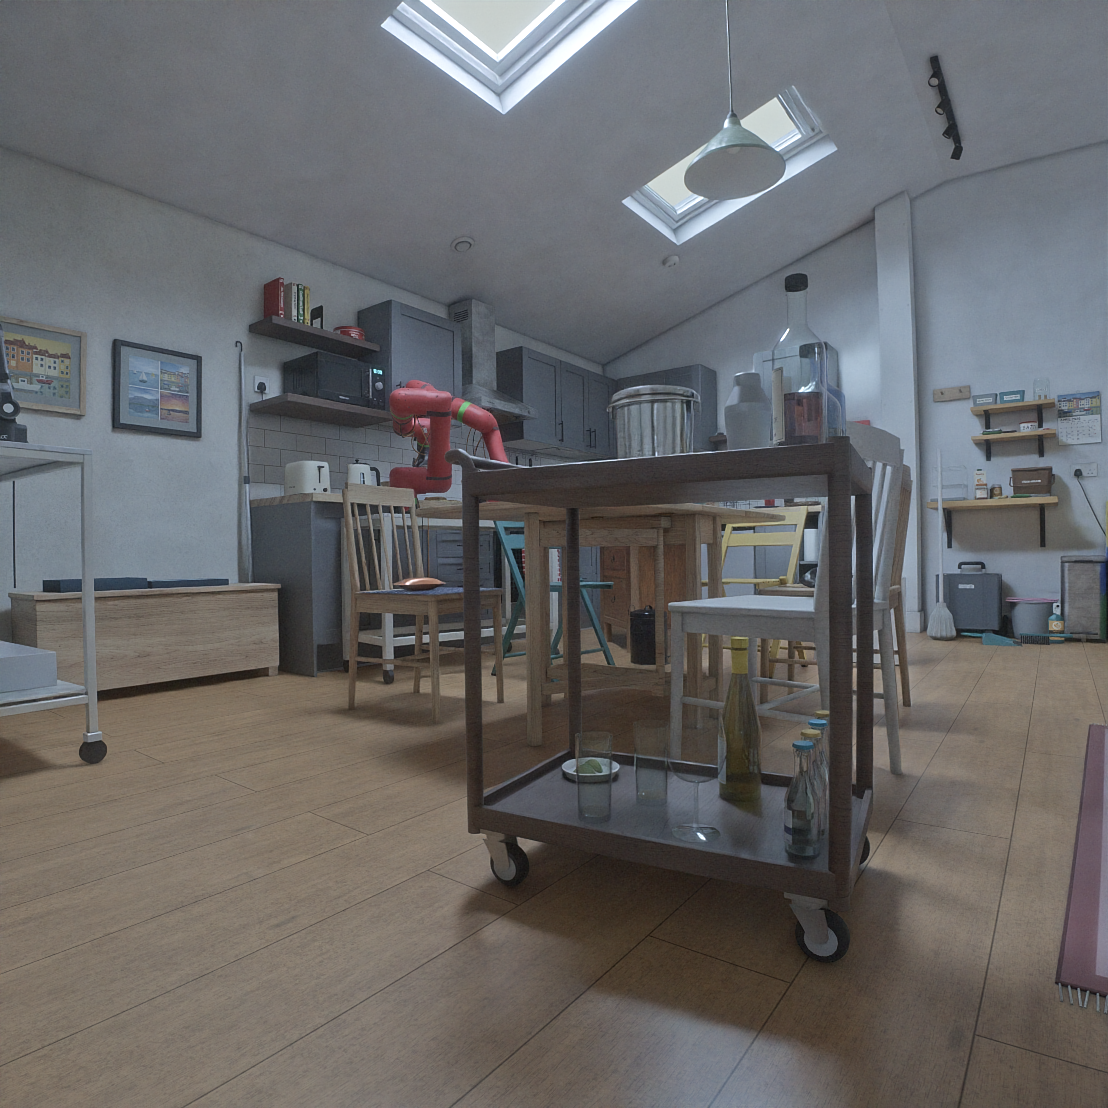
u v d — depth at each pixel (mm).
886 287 4899
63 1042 775
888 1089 703
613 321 5776
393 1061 767
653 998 881
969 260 4720
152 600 2940
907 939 996
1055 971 891
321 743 2156
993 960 928
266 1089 718
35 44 2402
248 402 3719
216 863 1289
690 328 6043
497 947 1009
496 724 2390
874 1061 747
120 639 2832
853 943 993
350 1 2594
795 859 1009
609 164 3891
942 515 4866
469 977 933
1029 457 4532
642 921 1077
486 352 4918
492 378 4968
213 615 3160
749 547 5123
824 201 4730
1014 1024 791
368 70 2923
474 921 1084
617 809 1233
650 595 4073
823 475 933
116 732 2278
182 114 2888
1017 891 1120
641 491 1148
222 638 3194
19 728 2313
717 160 2363
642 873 1246
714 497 1288
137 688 3074
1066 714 2325
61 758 1964
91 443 3098
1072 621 4151
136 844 1368
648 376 5928
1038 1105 662
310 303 4040
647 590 4069
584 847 1096
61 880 1198
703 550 5347
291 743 2155
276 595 3422
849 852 910
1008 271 4576
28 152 2842
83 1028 803
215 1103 694
